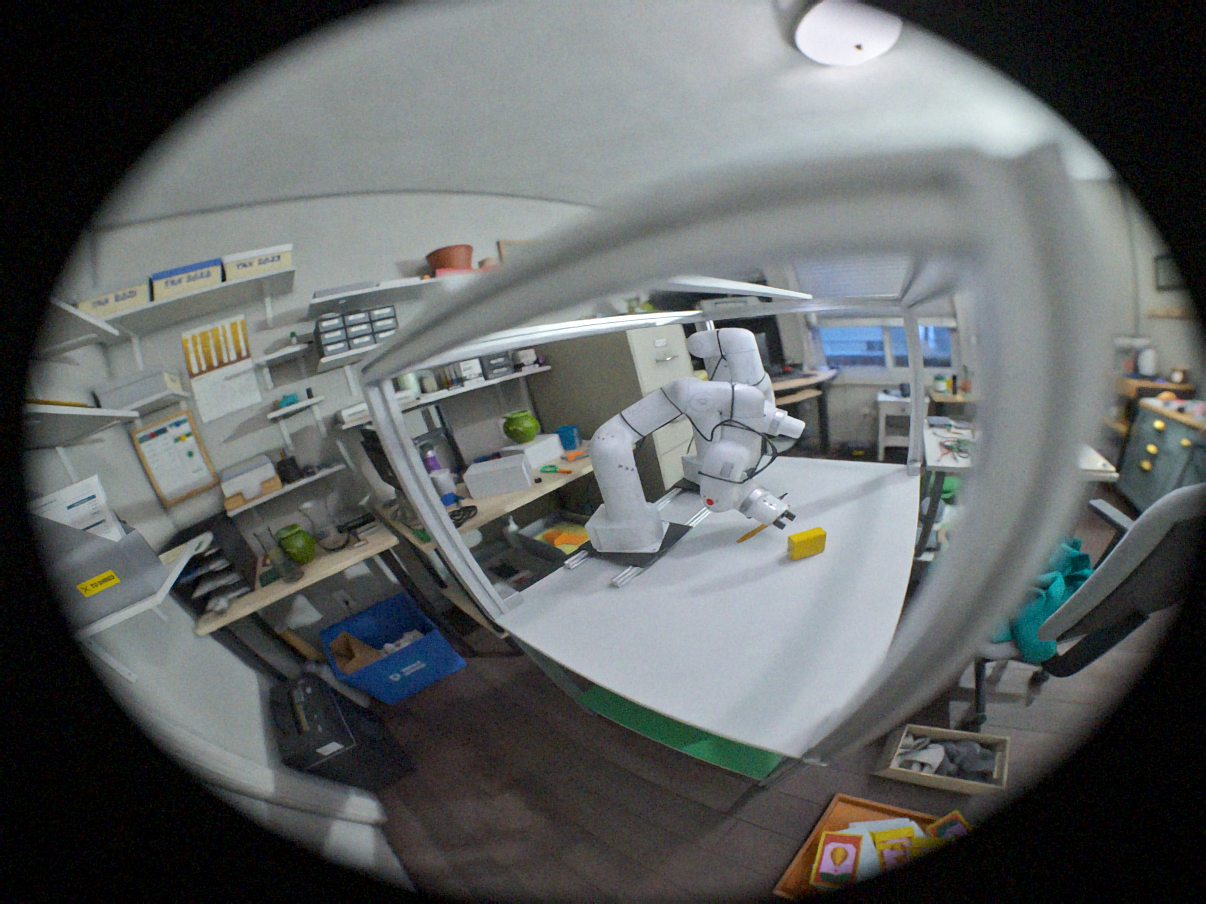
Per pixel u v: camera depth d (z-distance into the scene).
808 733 0.246
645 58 0.452
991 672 0.486
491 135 0.840
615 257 0.119
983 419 0.082
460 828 0.322
